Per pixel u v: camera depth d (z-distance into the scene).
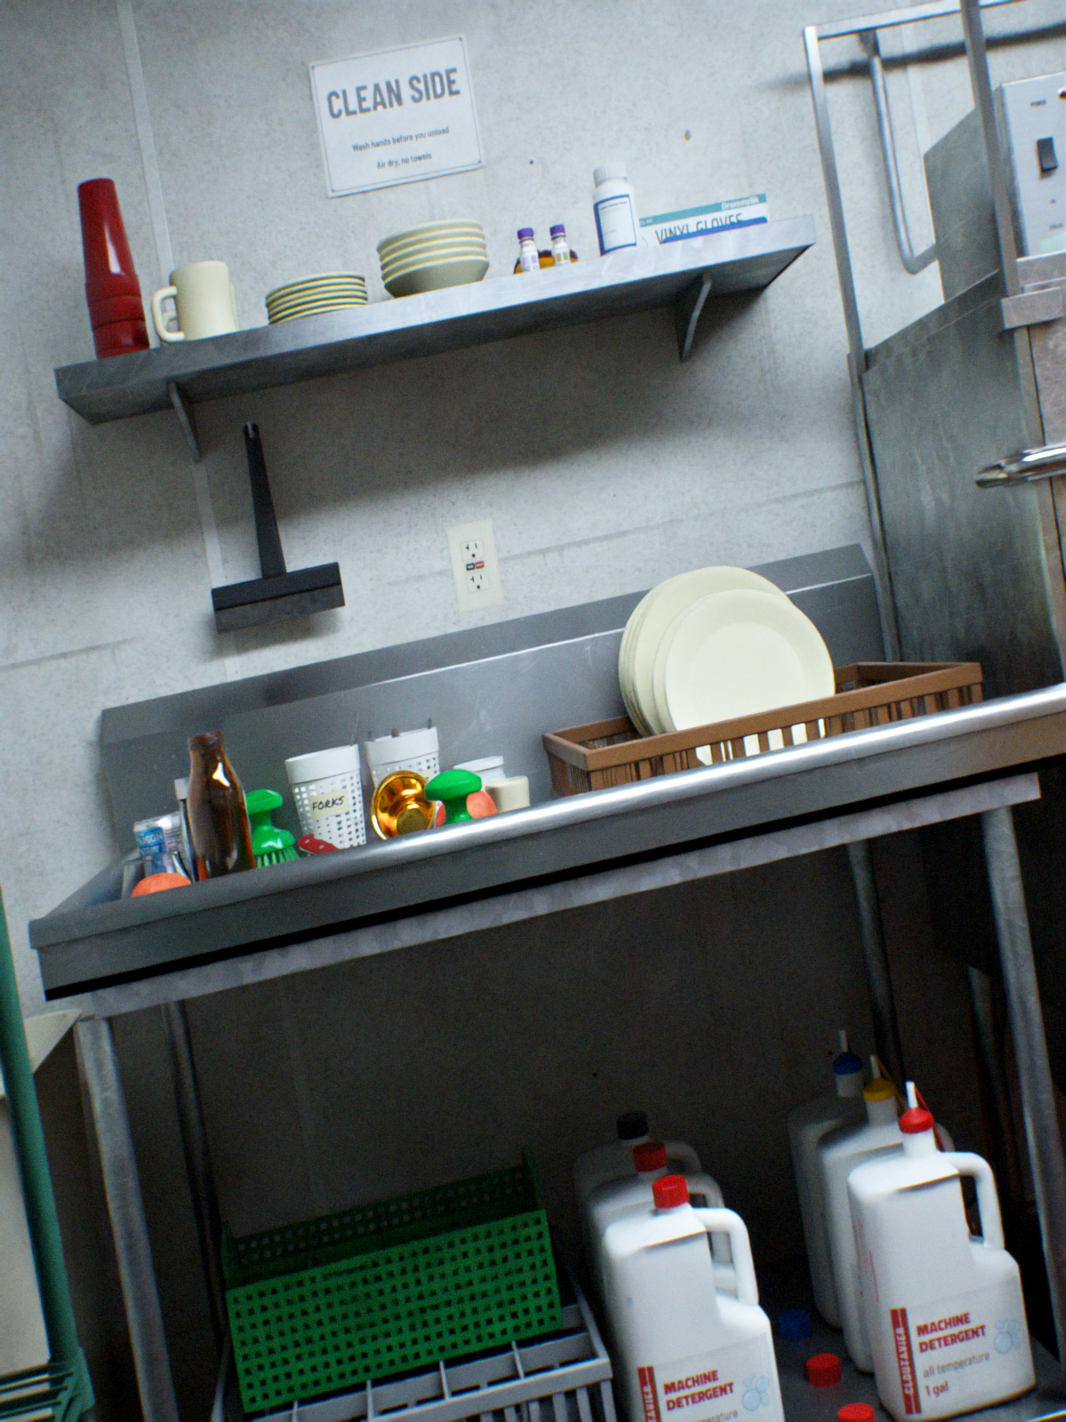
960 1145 2.746
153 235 2.607
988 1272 2.057
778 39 2.684
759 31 2.682
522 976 2.679
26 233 2.591
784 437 2.698
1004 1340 2.061
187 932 1.910
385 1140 2.666
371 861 1.896
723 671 2.239
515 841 1.940
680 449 2.684
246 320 2.622
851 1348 2.238
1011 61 2.718
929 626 2.462
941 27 2.707
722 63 2.678
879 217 2.704
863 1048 2.729
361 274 2.458
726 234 2.381
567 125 2.659
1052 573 1.998
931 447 2.335
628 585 2.681
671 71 2.671
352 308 2.338
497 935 2.675
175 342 2.373
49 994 1.898
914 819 1.985
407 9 2.634
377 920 1.928
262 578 2.586
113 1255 2.633
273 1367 2.154
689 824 1.957
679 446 2.684
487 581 2.656
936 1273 2.049
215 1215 2.548
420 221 2.642
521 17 2.649
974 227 2.255
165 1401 1.928
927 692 2.069
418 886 1.931
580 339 2.667
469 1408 2.040
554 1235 2.509
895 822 1.983
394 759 2.478
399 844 1.903
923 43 2.705
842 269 2.591
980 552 2.217
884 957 2.626
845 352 2.704
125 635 2.616
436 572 2.655
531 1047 2.683
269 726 2.588
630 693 2.439
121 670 2.616
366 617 2.647
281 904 1.918
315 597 2.597
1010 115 2.105
